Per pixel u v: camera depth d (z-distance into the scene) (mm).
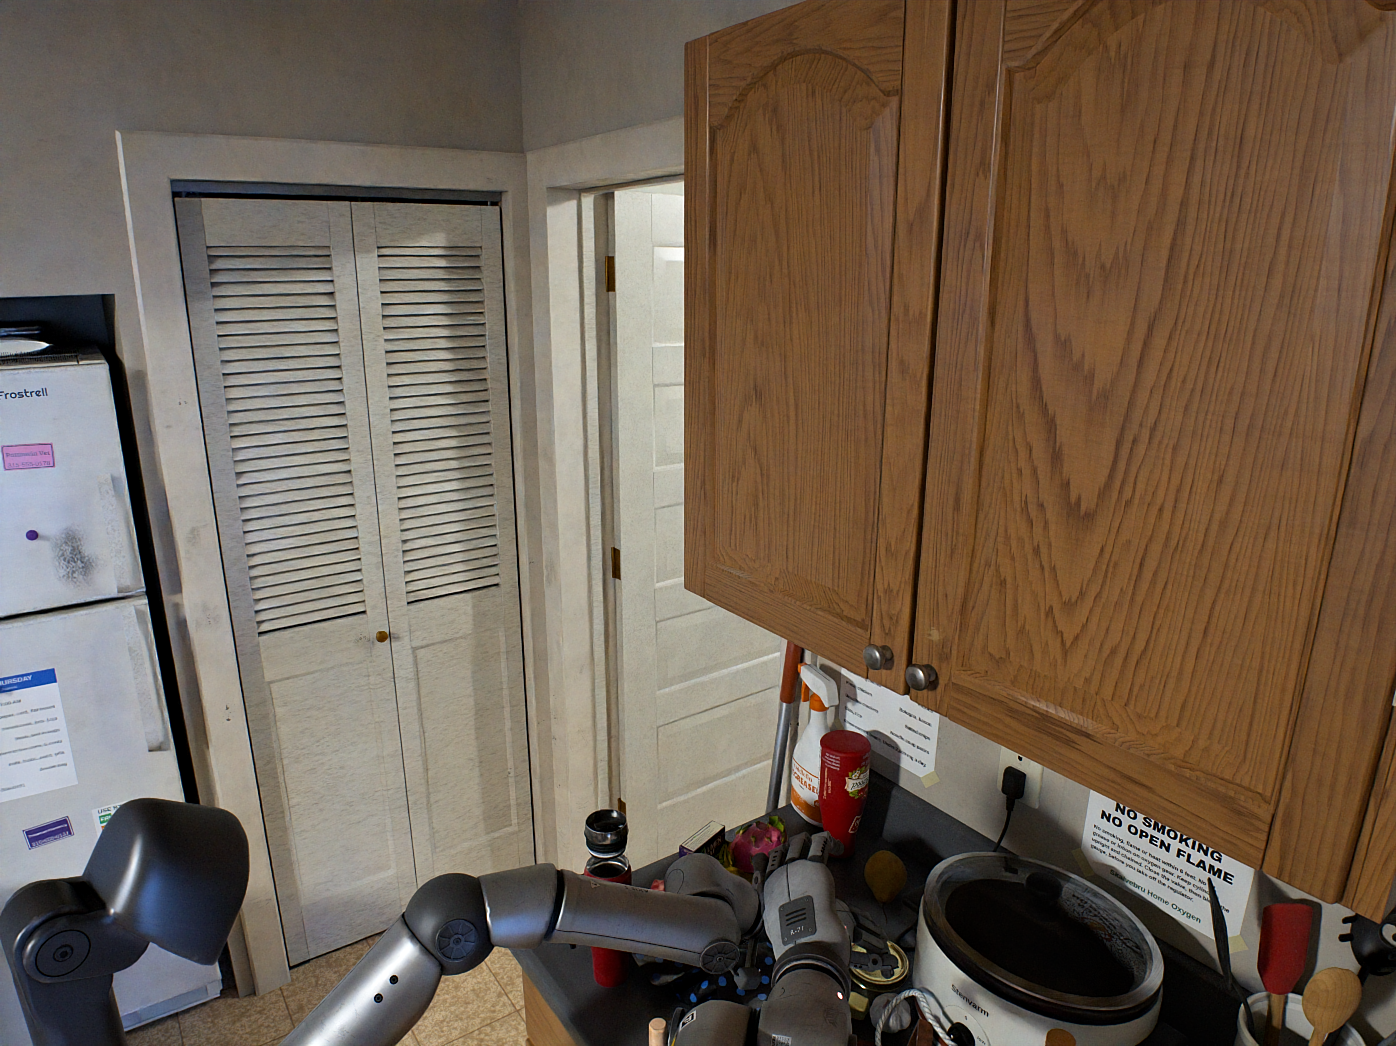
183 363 1886
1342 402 608
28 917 449
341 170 1977
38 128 1653
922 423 914
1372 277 580
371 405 2182
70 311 2375
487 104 2145
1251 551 668
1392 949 883
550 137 2102
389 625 2338
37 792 1863
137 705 1946
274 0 1834
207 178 1833
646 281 2312
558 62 2018
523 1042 2175
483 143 2162
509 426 2407
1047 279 773
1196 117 649
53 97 1655
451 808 2581
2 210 1651
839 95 935
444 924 837
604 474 2416
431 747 2500
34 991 451
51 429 1739
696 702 2752
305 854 2351
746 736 2923
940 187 851
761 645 2869
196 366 1938
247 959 2278
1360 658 615
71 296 2369
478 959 855
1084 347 755
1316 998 814
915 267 888
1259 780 693
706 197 1143
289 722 2248
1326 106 578
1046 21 731
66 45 1647
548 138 2110
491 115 2157
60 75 1653
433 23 2029
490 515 2455
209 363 1952
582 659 2512
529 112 2168
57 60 1645
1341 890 655
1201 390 680
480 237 2243
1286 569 652
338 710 2317
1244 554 672
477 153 2140
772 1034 638
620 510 2425
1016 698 870
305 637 2215
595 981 1192
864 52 895
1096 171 720
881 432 962
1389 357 573
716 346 1190
